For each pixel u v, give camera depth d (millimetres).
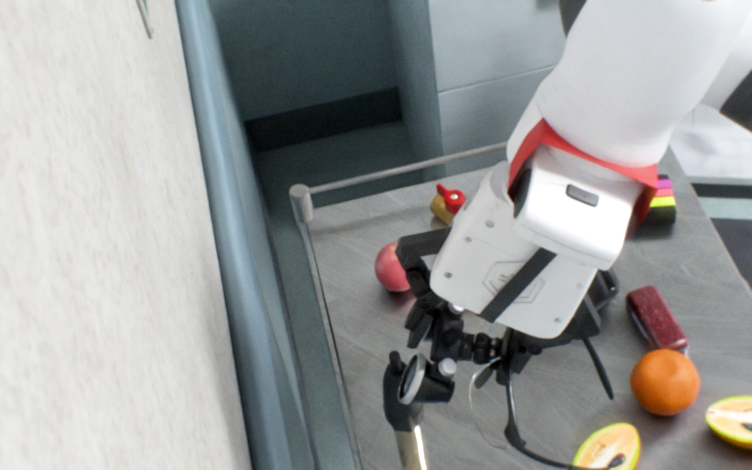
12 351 352
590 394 1197
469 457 1167
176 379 668
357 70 2598
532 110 745
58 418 387
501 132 2136
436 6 1892
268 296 1895
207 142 1216
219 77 2016
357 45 2546
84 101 584
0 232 370
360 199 1399
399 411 998
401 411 998
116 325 525
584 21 699
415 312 872
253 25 2449
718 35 666
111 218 579
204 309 900
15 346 356
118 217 601
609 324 1248
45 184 450
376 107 2680
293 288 2448
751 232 2008
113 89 695
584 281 802
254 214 2087
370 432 1197
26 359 365
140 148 752
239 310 1073
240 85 2559
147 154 780
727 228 2019
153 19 1058
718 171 1520
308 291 2438
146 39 954
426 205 1382
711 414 1143
